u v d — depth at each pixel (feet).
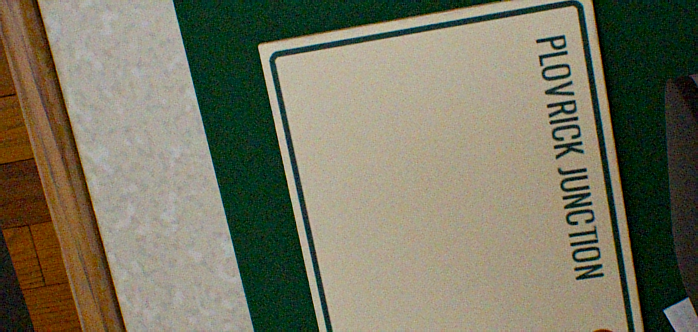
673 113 0.395
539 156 0.736
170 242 0.795
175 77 0.769
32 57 0.776
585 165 0.734
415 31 0.727
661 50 0.720
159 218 0.792
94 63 0.773
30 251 3.913
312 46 0.737
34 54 0.776
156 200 0.790
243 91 0.756
